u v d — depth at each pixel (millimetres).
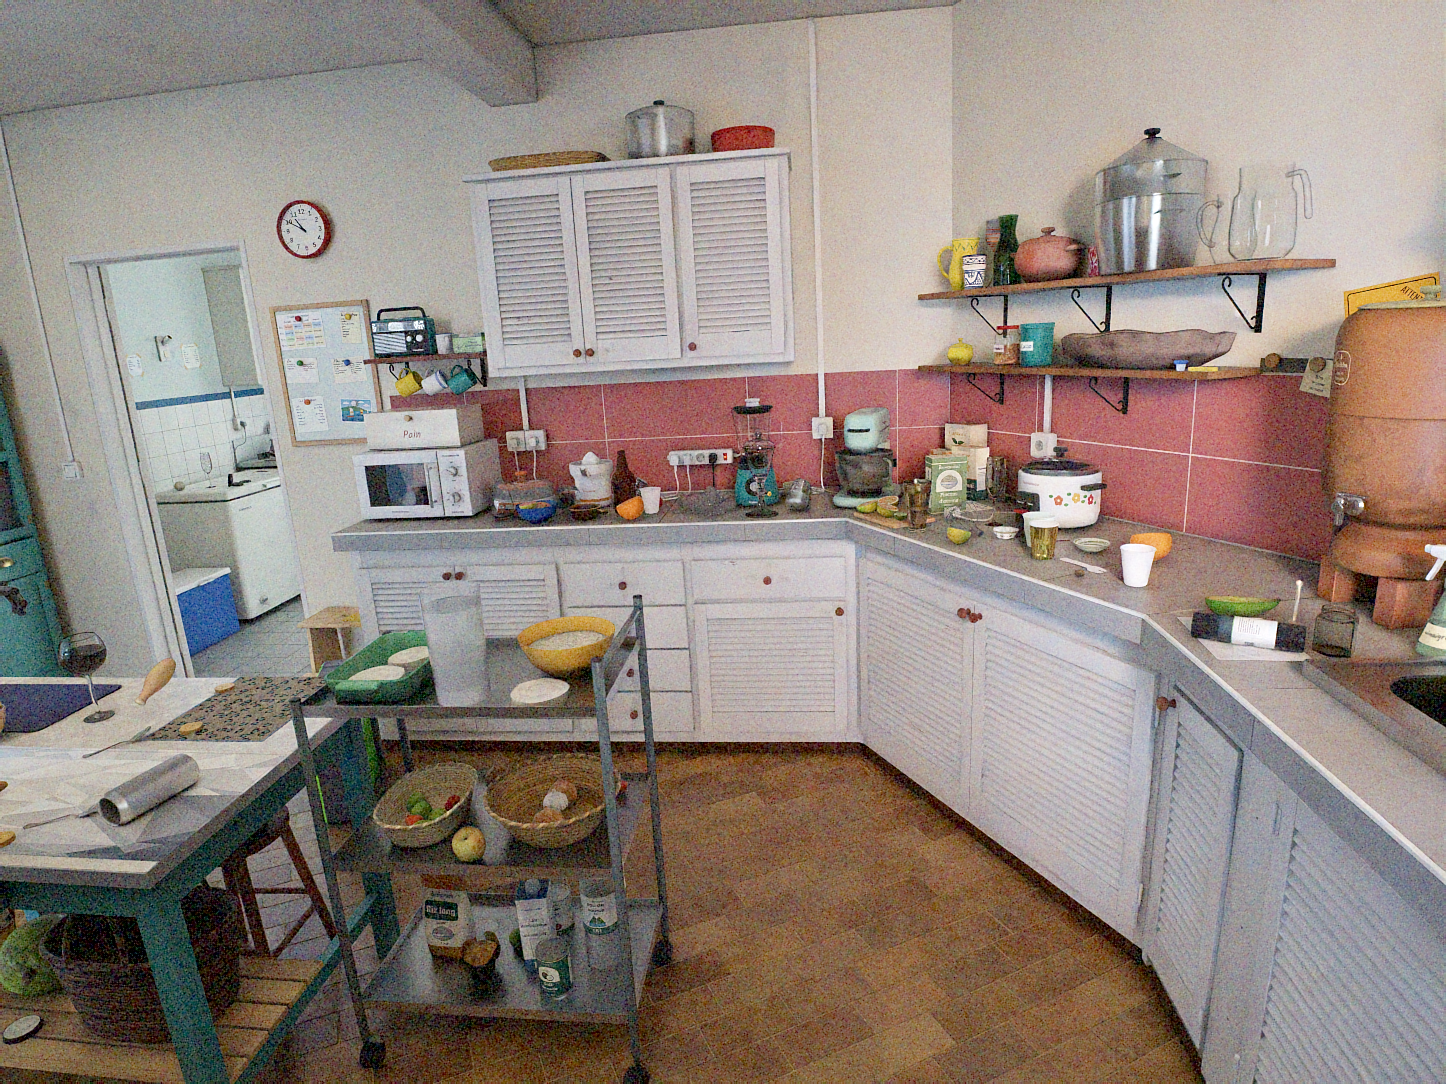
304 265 3421
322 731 1813
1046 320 2759
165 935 1407
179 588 4492
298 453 3634
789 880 2425
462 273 3359
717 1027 1913
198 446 5451
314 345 3493
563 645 1778
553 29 2951
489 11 2672
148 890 1383
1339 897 1191
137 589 3899
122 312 4847
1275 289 2052
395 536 3030
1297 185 1963
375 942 2172
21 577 3721
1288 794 1317
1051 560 2203
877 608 2859
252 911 1960
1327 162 1892
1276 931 1354
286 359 3523
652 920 2040
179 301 5308
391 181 3297
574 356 3059
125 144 3376
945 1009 1924
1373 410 1549
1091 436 2648
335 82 3224
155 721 1886
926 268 3159
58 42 2700
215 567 4992
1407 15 1695
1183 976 1728
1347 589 1757
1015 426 2953
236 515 4944
